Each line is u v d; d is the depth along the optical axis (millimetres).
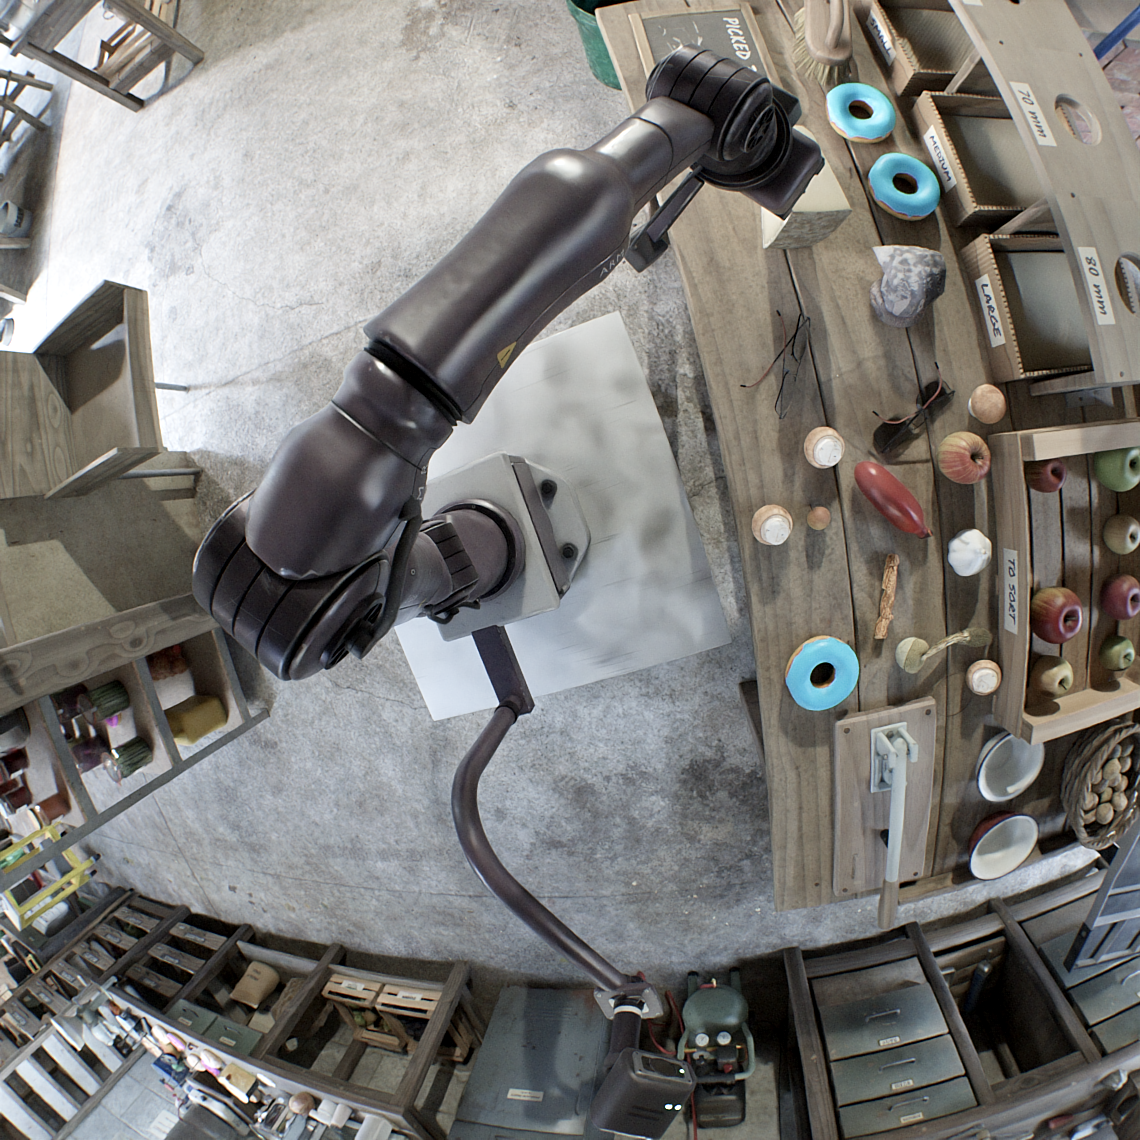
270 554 167
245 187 1439
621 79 523
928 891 614
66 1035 1182
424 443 178
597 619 812
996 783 581
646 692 1506
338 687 1703
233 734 1596
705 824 1553
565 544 751
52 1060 1258
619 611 803
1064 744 566
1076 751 542
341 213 1402
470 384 170
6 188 1701
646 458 755
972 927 1340
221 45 1332
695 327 578
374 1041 1766
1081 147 304
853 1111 858
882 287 505
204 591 173
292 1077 1208
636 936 1691
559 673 839
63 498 1138
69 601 1127
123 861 2367
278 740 1812
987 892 1417
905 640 577
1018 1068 963
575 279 180
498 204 160
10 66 1560
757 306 557
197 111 1410
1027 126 317
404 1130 1122
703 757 1512
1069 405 491
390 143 1331
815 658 583
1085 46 259
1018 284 465
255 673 1772
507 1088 1303
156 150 1473
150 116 1448
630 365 734
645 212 1144
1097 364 365
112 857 2399
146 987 1738
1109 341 349
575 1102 1219
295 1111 1123
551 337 746
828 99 458
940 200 480
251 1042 1368
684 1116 1368
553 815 1642
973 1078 793
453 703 885
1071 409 493
